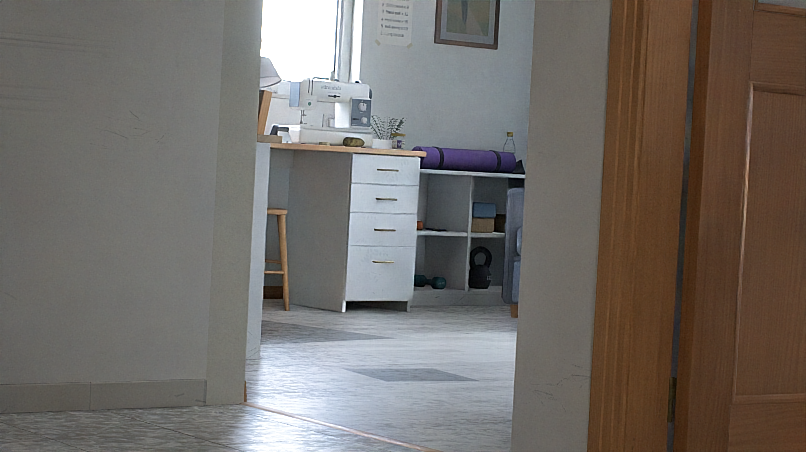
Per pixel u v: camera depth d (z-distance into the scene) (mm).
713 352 3639
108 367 4683
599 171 3639
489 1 9485
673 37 3574
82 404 4635
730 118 3630
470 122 9475
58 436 4186
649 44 3537
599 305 3603
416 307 8765
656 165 3566
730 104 3628
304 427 4540
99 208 4643
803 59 3735
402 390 5414
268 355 6203
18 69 4492
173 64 4744
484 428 4693
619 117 3573
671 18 3568
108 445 4095
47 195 4557
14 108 4492
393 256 8361
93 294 4646
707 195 3607
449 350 6717
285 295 8134
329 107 8954
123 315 4700
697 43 3617
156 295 4753
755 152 3685
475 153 9151
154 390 4755
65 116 4573
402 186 8368
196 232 4813
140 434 4283
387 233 8333
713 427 3650
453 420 4814
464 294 9062
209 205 4831
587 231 3664
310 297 8441
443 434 4546
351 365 6027
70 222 4598
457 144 9433
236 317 4900
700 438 3632
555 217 3743
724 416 3666
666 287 3619
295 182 8567
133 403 4721
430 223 9269
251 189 4905
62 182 4579
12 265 4512
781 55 3700
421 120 9288
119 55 4652
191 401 4822
